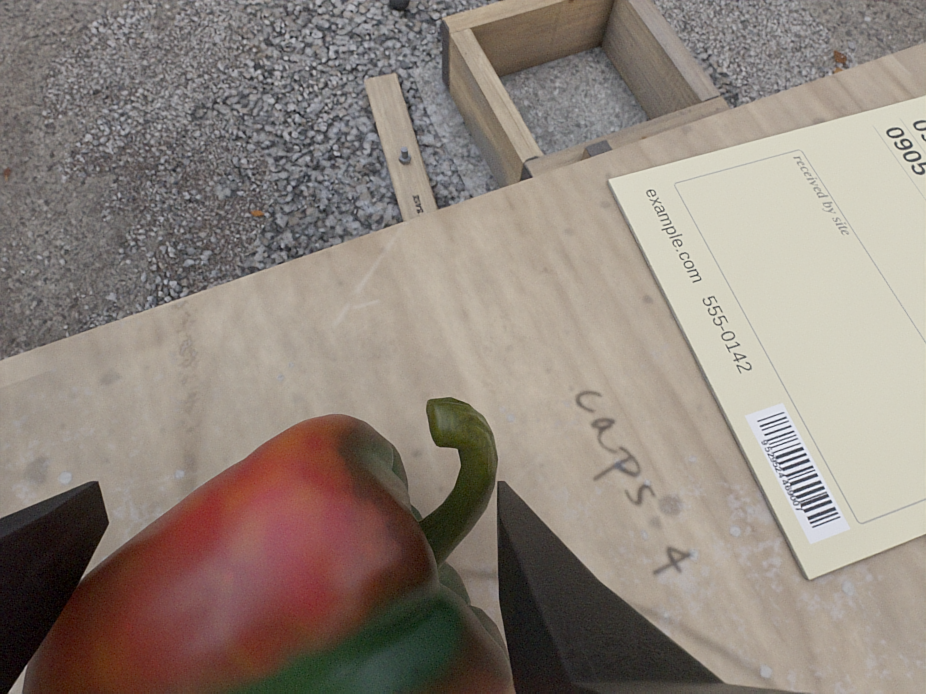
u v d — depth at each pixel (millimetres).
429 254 208
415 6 1314
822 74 1283
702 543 176
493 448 116
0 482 175
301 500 104
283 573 100
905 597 173
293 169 1148
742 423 188
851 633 169
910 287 208
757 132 233
